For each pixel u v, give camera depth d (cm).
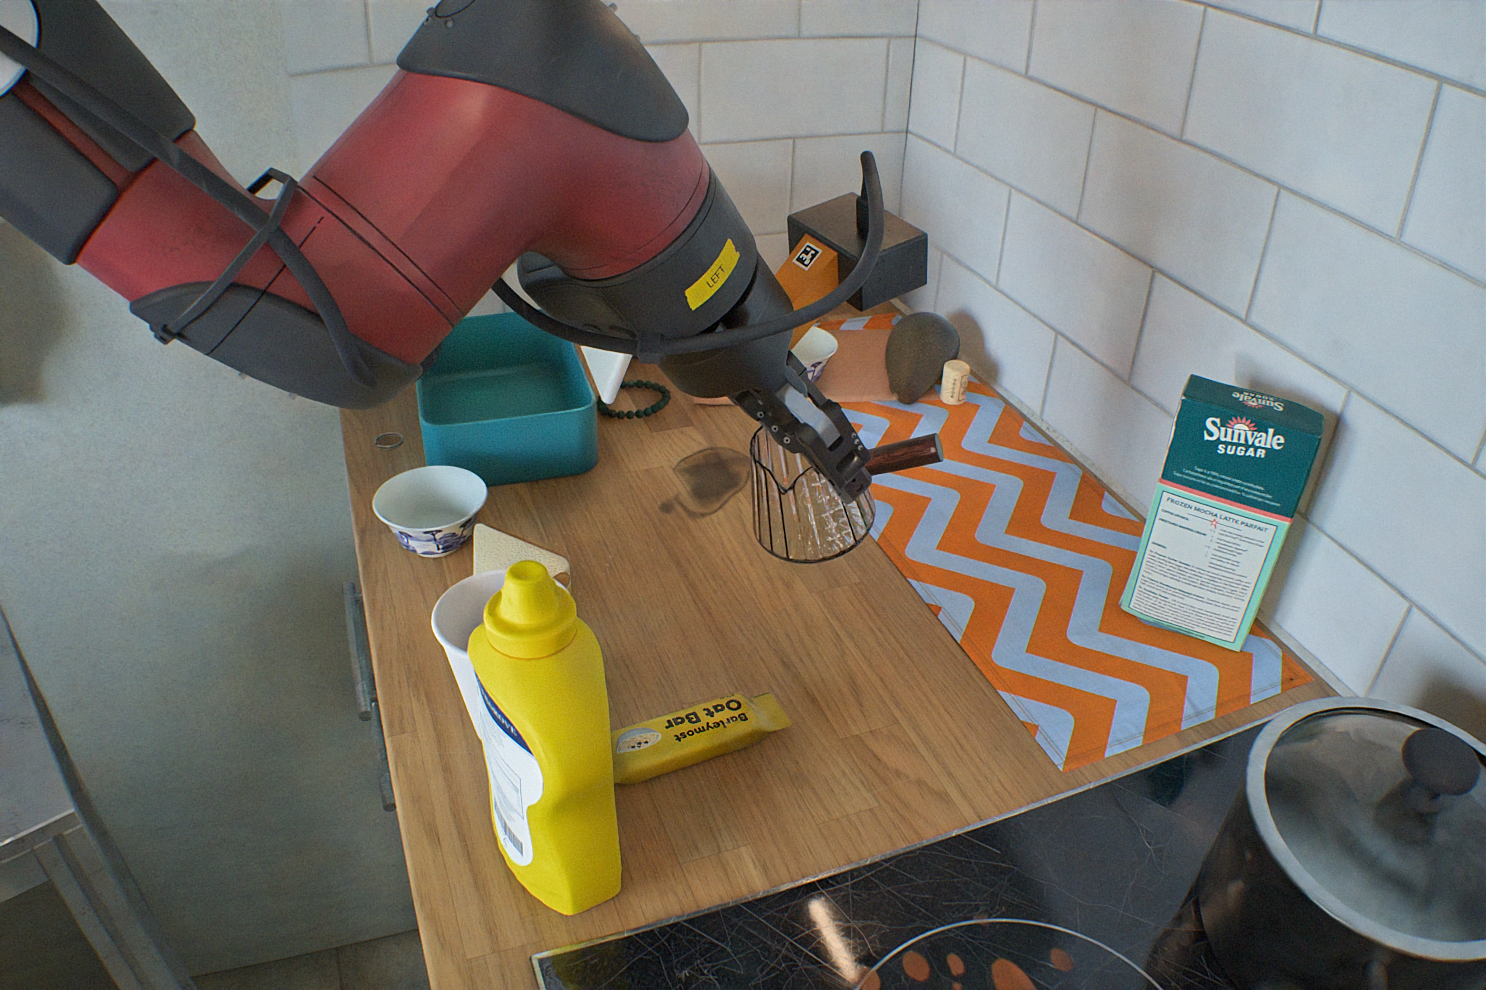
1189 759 61.3
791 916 52.3
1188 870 54.4
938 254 108.1
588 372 102.3
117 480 98.9
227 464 102.6
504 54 37.5
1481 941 39.5
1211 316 73.7
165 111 34.4
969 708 65.9
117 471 98.5
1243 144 67.4
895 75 105.0
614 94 40.1
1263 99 64.9
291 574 111.8
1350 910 41.5
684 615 72.9
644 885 54.4
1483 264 52.1
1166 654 70.0
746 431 93.7
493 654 46.2
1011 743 63.4
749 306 50.4
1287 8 61.1
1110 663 69.2
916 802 59.5
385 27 85.9
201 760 120.4
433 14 39.3
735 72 99.2
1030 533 81.6
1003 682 67.7
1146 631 72.0
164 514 102.7
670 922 52.0
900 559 78.5
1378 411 61.1
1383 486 61.7
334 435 105.3
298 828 131.5
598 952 50.2
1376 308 59.9
